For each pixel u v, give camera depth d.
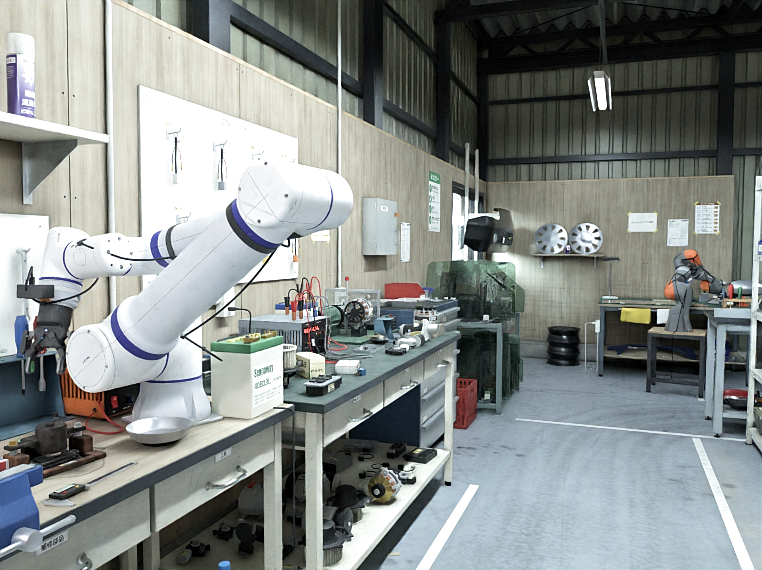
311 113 3.330
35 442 1.286
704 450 4.106
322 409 1.869
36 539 0.885
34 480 0.951
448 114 5.988
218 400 1.724
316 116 3.385
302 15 3.556
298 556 2.270
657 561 2.639
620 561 2.640
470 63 7.394
